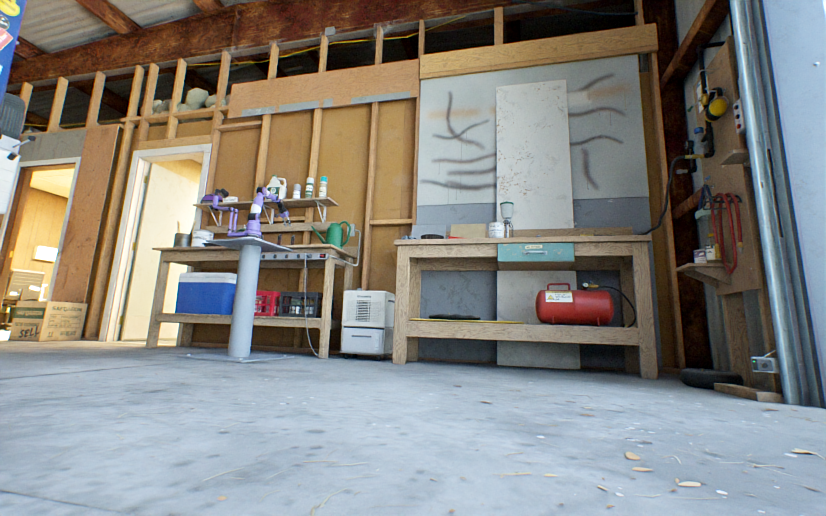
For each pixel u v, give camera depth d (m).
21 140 5.124
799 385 1.666
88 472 0.650
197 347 3.792
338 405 1.269
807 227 1.711
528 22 4.811
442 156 3.634
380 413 1.174
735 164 2.153
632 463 0.794
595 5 3.770
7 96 2.623
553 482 0.676
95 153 4.754
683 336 3.034
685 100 3.276
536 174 3.348
